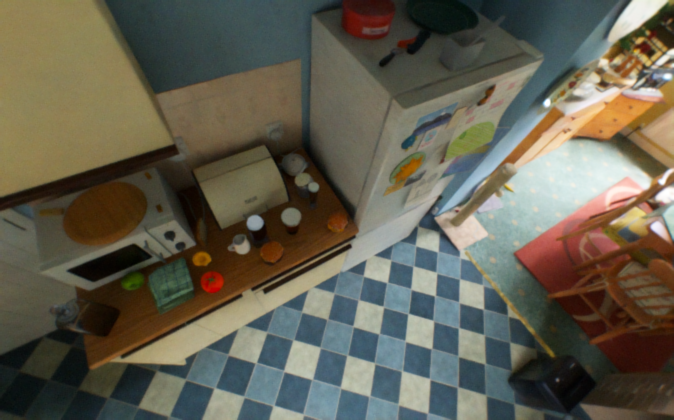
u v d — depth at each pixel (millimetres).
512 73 999
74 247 976
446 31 1030
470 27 1099
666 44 2485
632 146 3401
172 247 1198
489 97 1023
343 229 1372
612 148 3344
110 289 1161
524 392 1837
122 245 1026
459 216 2427
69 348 1803
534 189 2891
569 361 1722
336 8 1105
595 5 1145
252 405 1750
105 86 643
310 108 1407
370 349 1978
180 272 1196
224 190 1267
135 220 1031
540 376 1719
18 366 1730
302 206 1454
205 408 1719
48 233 992
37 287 1454
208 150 1319
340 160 1352
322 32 1027
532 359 2029
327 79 1138
